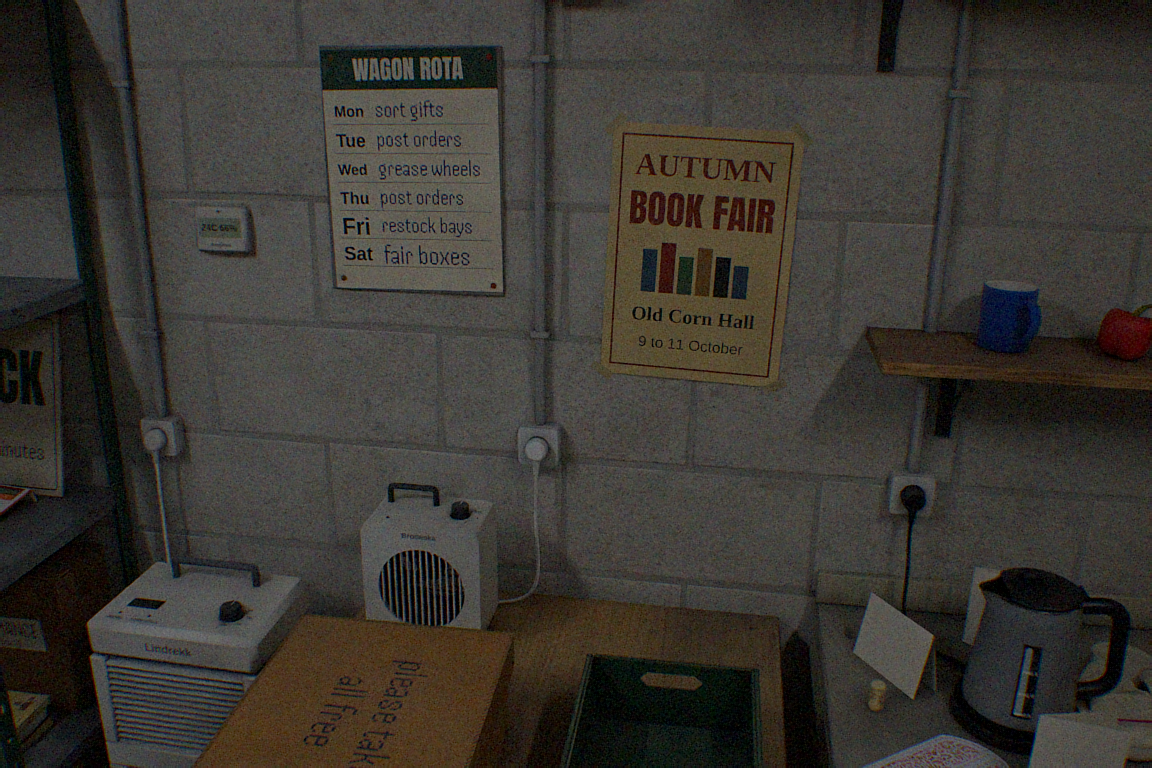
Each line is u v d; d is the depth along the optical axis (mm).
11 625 1875
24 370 1859
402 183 1657
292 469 1874
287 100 1653
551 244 1652
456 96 1596
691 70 1529
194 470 1913
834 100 1505
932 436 1640
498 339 1721
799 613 1784
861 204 1546
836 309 1605
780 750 1418
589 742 1416
